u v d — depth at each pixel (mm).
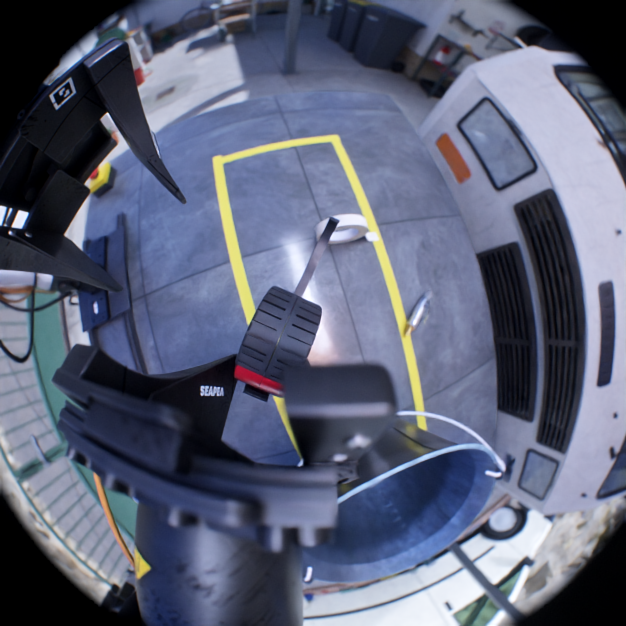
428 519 245
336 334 392
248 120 370
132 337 316
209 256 361
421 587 703
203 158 356
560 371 337
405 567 167
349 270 398
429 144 572
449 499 245
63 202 51
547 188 252
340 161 400
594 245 189
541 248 350
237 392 365
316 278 389
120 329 328
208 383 102
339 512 314
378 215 409
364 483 154
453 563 876
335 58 1215
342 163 400
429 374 420
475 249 604
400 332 410
